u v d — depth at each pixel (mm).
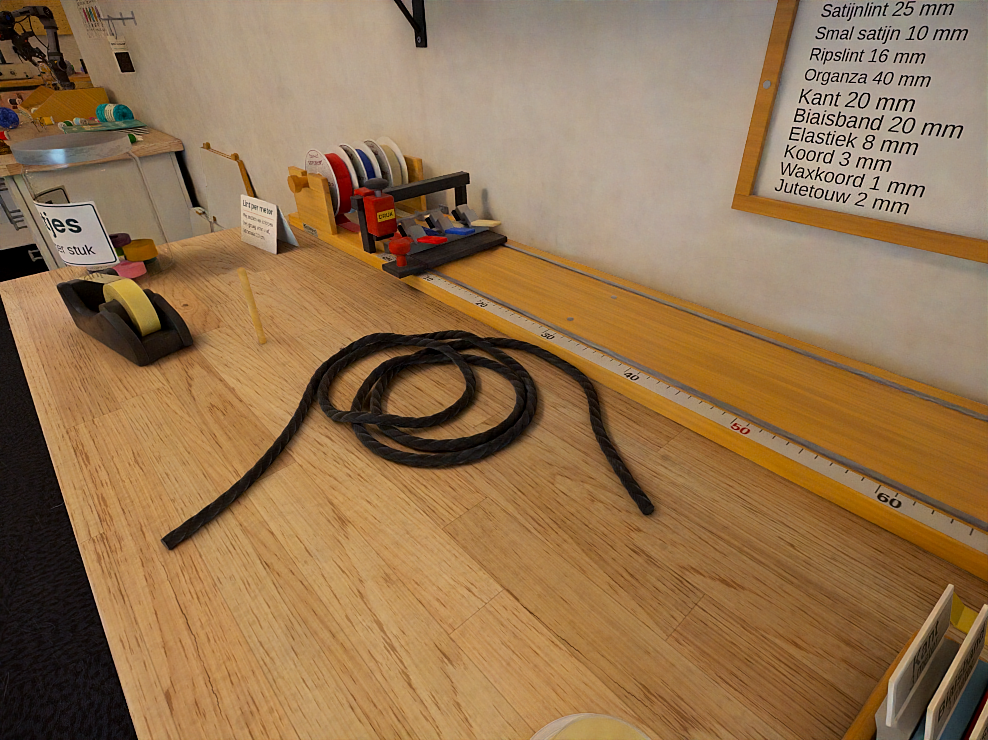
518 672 276
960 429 401
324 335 579
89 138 652
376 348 543
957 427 402
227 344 567
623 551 337
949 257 430
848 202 461
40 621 1279
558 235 736
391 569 330
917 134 410
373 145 833
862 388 446
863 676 271
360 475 399
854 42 417
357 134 1019
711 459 405
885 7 396
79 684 1154
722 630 293
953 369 457
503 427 429
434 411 462
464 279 651
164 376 518
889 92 413
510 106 710
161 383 508
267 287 688
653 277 647
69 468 412
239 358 543
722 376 466
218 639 295
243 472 404
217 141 1626
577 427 440
